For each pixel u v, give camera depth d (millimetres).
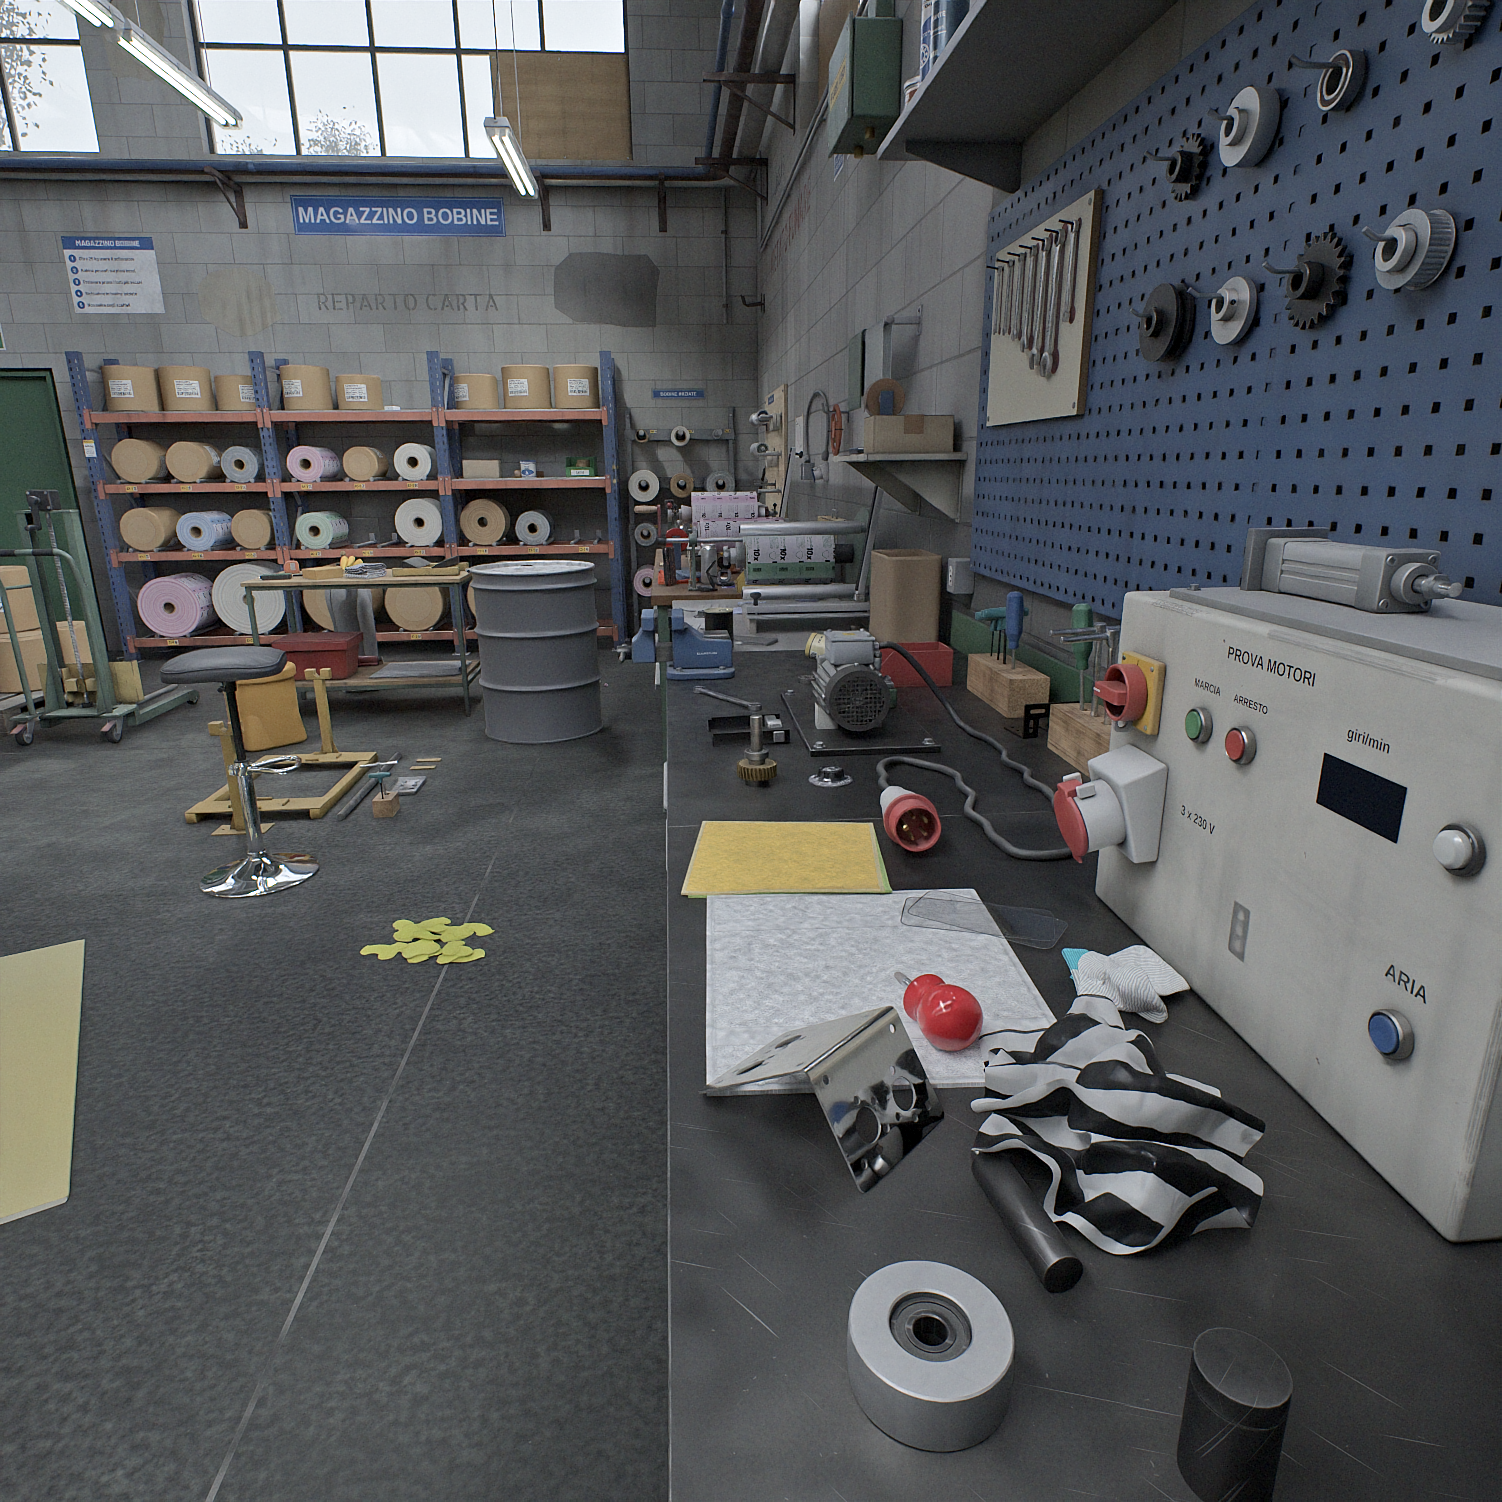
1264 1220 573
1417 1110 571
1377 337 951
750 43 4587
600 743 4856
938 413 2565
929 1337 491
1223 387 1215
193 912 3030
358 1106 2094
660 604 3620
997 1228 569
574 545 7115
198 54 6621
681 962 880
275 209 6830
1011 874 1062
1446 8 814
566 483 6987
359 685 5308
